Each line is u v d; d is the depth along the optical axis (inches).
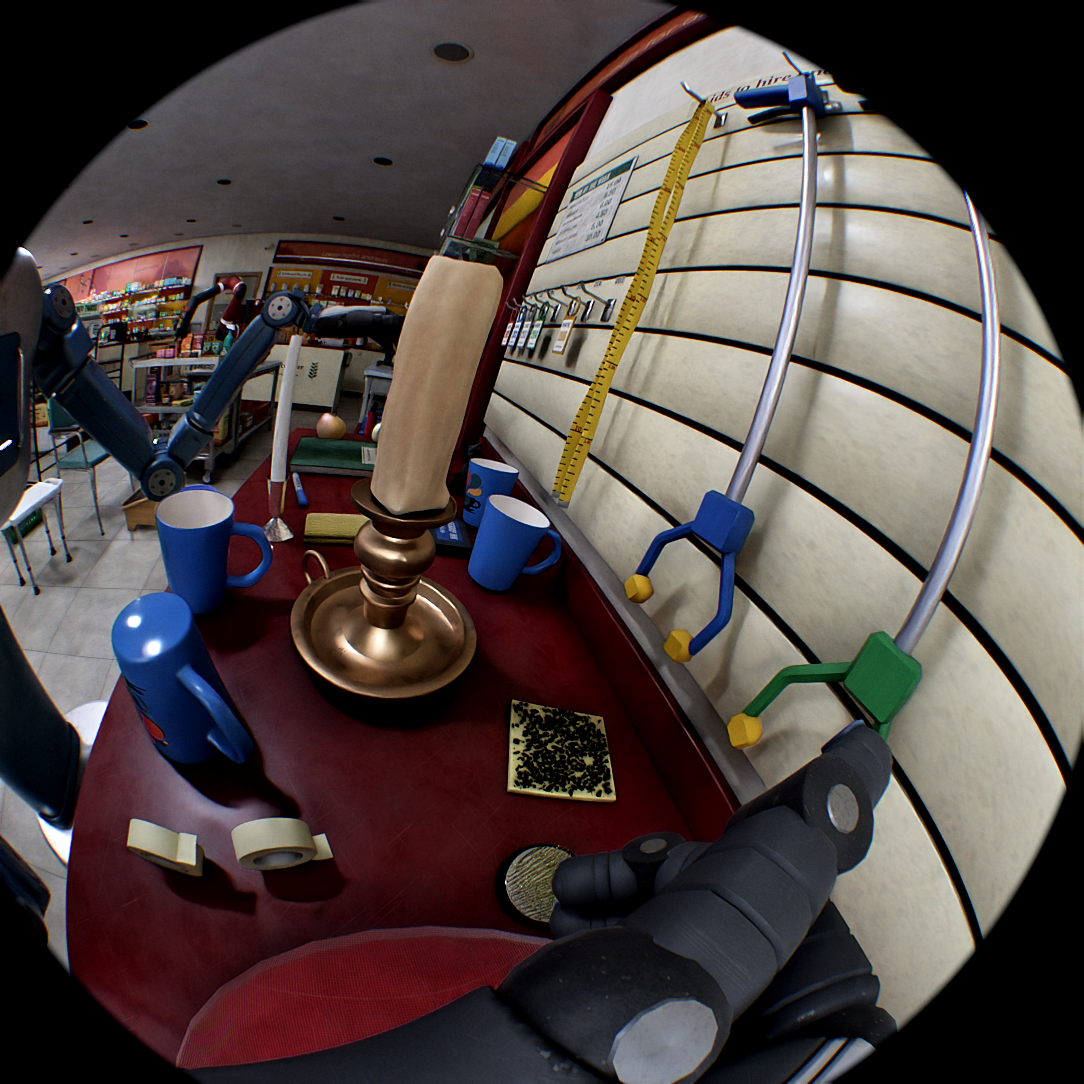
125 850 3.88
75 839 2.74
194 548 9.99
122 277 91.51
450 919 6.89
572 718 14.16
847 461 7.14
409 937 5.02
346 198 98.11
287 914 5.35
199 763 7.50
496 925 7.03
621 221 16.81
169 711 6.32
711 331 11.66
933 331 3.34
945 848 2.37
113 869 3.14
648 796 12.09
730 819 2.23
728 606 9.76
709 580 12.13
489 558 19.16
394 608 12.58
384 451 9.72
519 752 12.13
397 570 11.34
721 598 9.90
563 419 23.20
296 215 113.00
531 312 30.54
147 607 6.53
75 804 10.67
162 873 4.20
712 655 11.61
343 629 13.55
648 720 14.32
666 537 12.34
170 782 6.45
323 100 24.30
